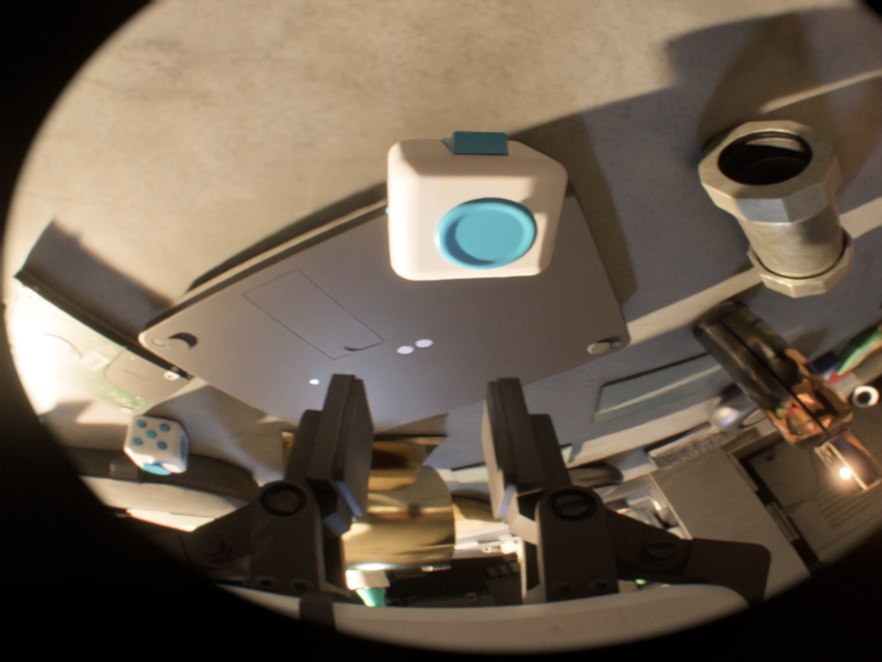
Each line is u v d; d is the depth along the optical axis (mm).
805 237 129
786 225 125
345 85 96
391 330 142
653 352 241
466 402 190
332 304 126
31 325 97
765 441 624
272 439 211
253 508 54
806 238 130
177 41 68
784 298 247
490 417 98
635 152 137
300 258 111
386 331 141
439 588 2385
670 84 119
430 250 83
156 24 61
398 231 80
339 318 131
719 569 52
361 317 134
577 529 60
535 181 78
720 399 341
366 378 158
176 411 172
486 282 137
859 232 222
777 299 244
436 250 83
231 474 213
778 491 591
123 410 147
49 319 100
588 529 60
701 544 59
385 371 157
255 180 107
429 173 73
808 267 147
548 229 86
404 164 73
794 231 127
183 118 86
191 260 118
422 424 233
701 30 104
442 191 75
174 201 102
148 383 139
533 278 141
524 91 111
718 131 138
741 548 57
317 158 109
